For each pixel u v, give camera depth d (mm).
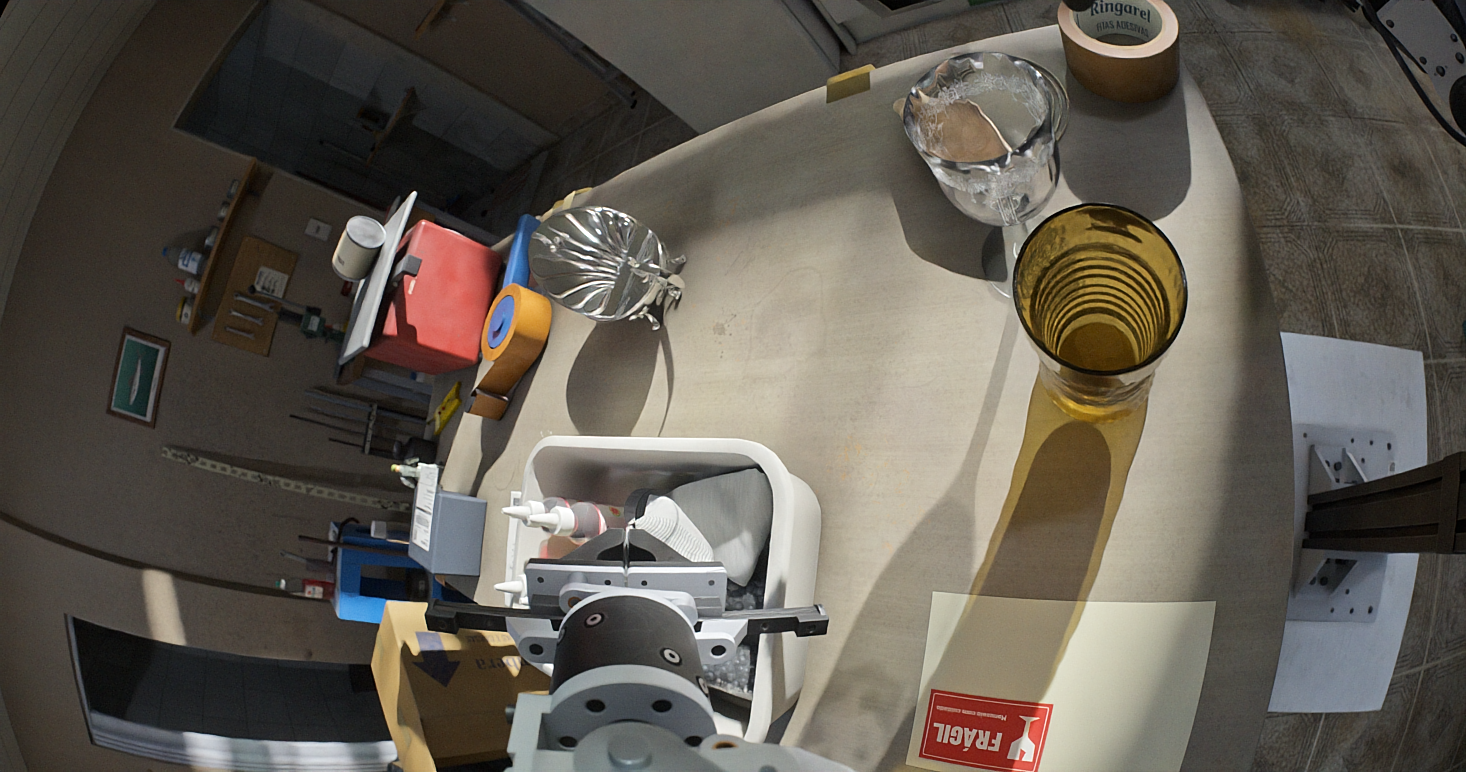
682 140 1974
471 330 743
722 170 514
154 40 720
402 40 1854
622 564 212
